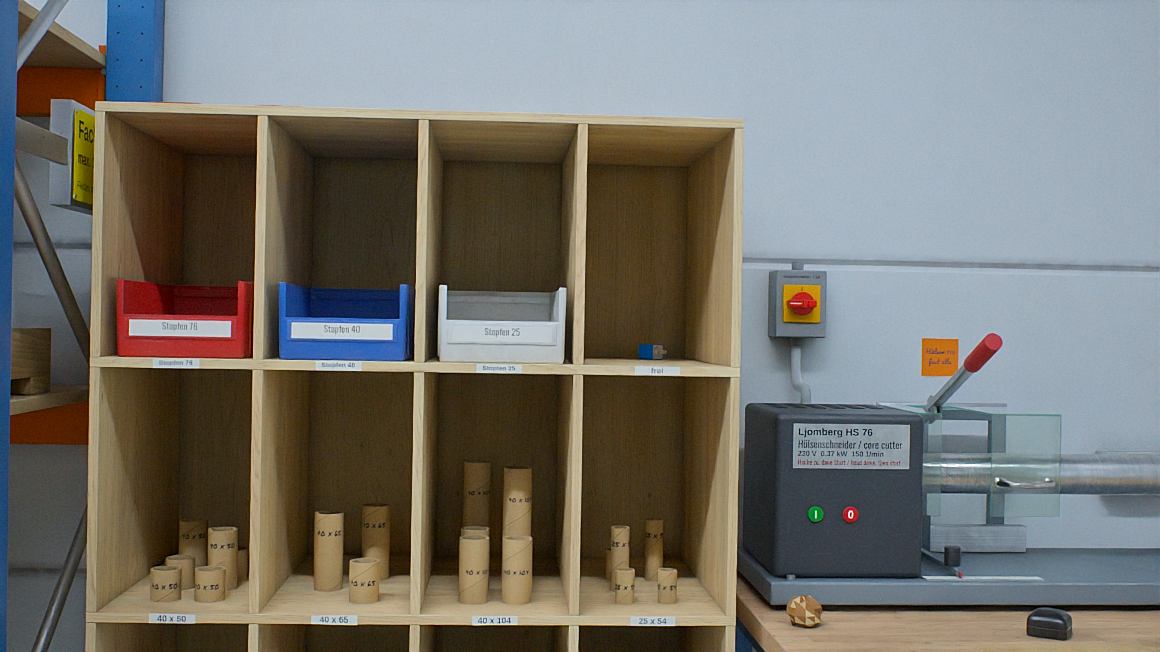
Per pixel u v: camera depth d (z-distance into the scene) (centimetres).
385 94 241.6
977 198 248.7
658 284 243.7
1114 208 250.4
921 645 186.5
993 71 248.9
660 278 243.8
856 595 207.5
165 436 227.5
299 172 221.8
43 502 237.5
